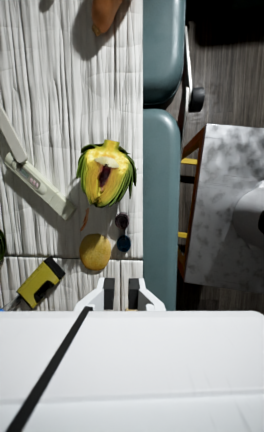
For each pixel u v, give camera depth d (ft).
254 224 1.262
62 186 0.971
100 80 0.870
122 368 0.210
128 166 0.791
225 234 1.526
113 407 0.180
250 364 0.223
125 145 0.905
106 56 0.849
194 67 3.125
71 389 0.186
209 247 1.556
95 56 0.854
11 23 0.866
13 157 0.909
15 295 1.109
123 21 0.821
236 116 3.183
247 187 1.450
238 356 0.233
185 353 0.233
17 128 0.944
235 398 0.193
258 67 3.035
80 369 0.206
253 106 3.134
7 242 1.056
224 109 3.184
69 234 1.011
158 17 0.814
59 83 0.890
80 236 1.007
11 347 0.227
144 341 0.246
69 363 0.212
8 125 0.879
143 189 0.941
